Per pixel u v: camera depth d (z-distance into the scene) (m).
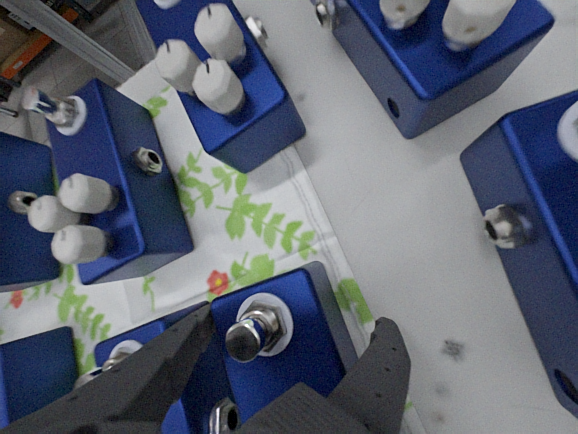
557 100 0.069
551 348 0.081
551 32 0.100
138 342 0.100
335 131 0.122
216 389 0.108
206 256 0.135
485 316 0.096
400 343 0.078
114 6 1.411
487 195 0.091
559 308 0.072
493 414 0.092
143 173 0.126
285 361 0.082
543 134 0.069
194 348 0.087
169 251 0.120
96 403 0.055
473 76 0.077
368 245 0.112
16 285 0.150
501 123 0.073
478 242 0.099
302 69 0.131
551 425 0.087
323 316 0.081
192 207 0.141
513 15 0.074
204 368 0.107
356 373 0.065
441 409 0.097
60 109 0.119
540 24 0.072
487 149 0.082
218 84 0.083
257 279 0.125
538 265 0.075
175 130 0.151
